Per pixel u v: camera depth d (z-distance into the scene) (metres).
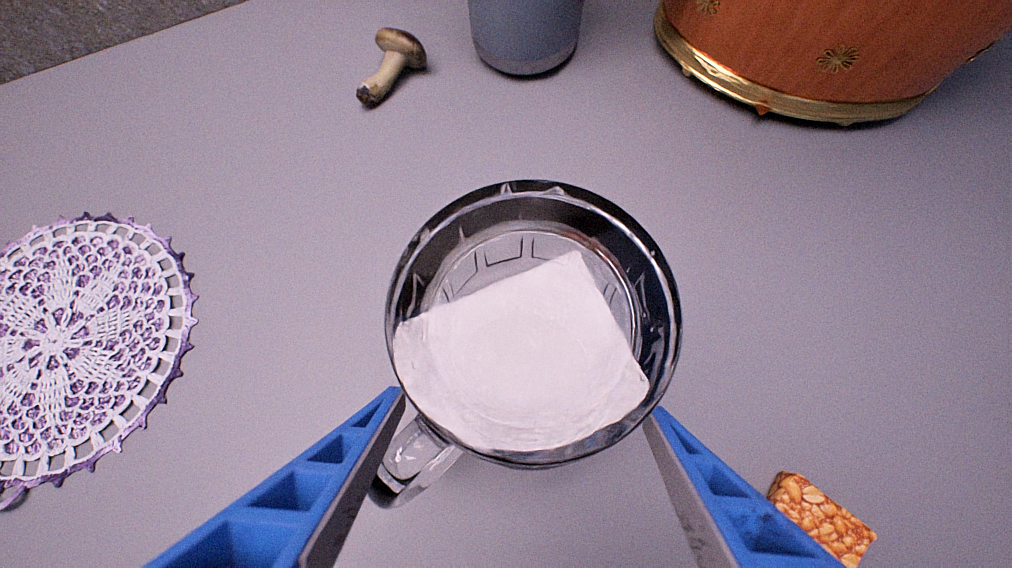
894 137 0.288
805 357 0.246
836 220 0.272
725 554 0.075
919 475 0.225
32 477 0.244
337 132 0.311
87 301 0.275
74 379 0.261
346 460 0.094
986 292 0.253
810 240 0.268
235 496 0.237
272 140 0.312
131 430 0.249
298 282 0.276
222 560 0.077
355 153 0.305
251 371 0.259
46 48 0.333
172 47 0.345
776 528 0.083
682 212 0.278
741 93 0.285
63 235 0.291
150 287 0.279
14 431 0.251
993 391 0.236
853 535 0.205
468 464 0.237
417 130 0.308
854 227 0.270
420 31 0.338
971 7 0.202
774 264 0.264
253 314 0.270
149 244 0.288
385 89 0.309
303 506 0.093
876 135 0.289
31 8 0.309
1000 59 0.304
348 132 0.311
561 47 0.296
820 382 0.242
